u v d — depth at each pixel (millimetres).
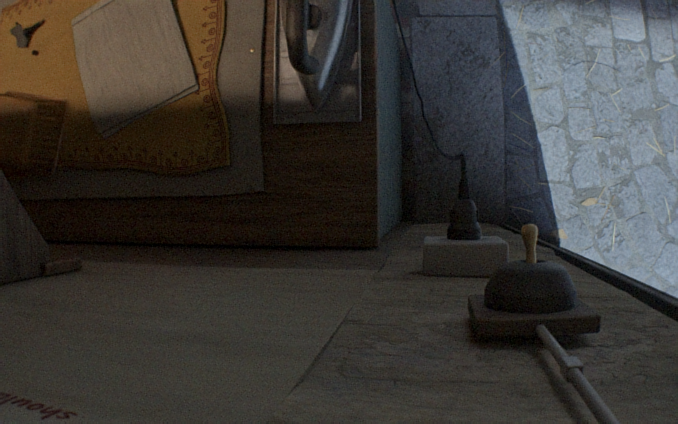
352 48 801
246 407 208
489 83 1598
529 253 343
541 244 956
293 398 221
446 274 545
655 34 1506
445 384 253
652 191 1528
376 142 815
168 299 430
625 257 1547
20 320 324
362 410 210
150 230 873
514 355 297
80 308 378
